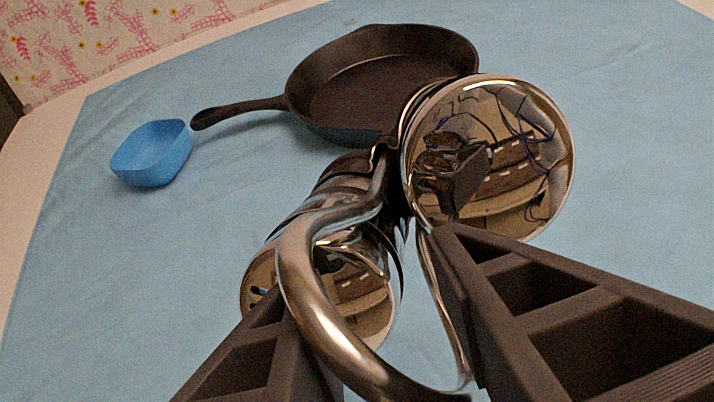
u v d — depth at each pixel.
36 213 0.575
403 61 0.597
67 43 0.823
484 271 0.054
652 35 0.535
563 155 0.085
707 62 0.470
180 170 0.550
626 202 0.361
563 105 0.471
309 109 0.562
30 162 0.697
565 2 0.648
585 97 0.472
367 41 0.610
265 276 0.097
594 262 0.330
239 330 0.059
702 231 0.318
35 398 0.353
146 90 0.758
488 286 0.050
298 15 0.826
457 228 0.070
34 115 0.856
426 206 0.088
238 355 0.056
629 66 0.496
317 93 0.588
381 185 0.121
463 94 0.082
